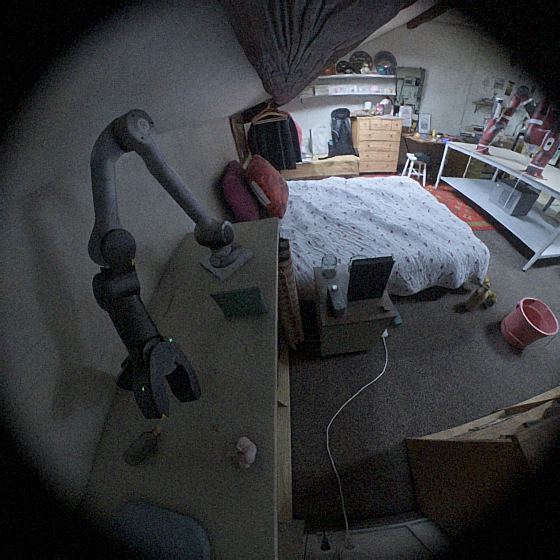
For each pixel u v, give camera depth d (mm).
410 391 907
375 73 1948
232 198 1218
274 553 163
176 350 294
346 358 1124
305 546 381
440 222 1256
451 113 2294
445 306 1215
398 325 1178
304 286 1154
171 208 736
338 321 801
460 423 713
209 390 370
